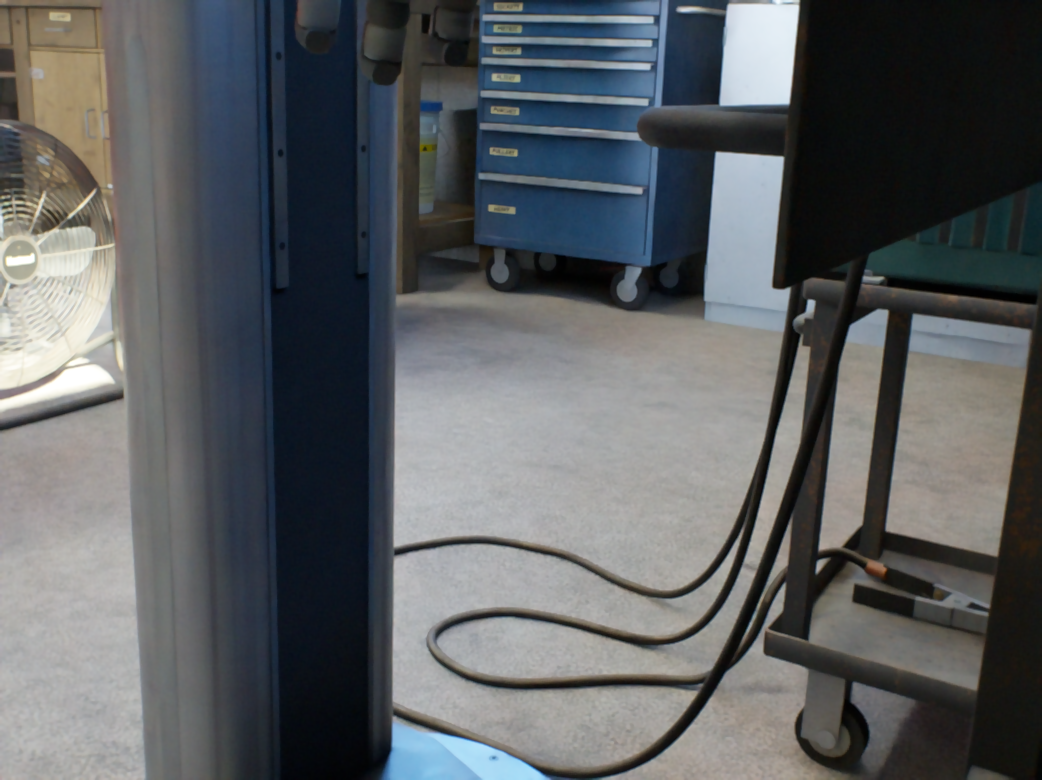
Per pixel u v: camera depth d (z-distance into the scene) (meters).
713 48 3.570
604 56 3.383
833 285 1.121
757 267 3.343
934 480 2.163
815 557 1.207
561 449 2.258
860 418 2.538
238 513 0.783
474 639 1.501
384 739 0.966
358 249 0.825
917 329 3.144
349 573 0.888
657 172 3.377
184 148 0.713
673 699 1.376
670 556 1.780
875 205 0.381
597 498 2.008
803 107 0.304
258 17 0.716
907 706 1.381
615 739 1.290
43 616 1.521
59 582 1.619
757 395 2.689
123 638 1.471
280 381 0.790
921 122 0.416
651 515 1.941
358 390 0.858
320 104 0.774
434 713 1.328
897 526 1.934
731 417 2.510
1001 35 0.513
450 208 4.143
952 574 1.441
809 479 1.178
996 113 0.534
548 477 2.102
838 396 2.706
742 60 3.240
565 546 1.802
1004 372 2.988
